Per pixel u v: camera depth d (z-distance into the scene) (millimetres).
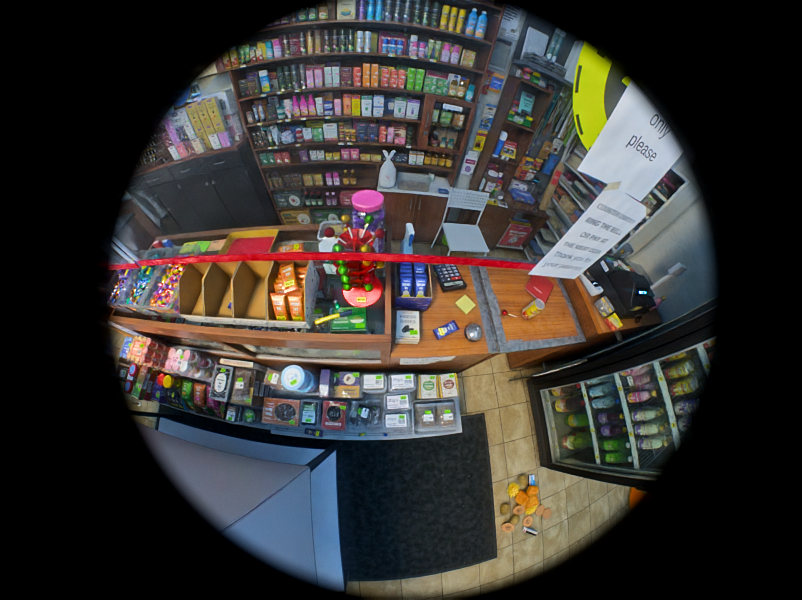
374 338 625
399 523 961
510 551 851
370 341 618
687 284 787
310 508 498
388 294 714
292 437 1169
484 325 922
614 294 858
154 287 501
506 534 936
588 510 991
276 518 302
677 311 862
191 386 830
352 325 734
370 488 1077
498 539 915
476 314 948
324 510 812
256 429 1134
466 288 1020
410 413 1139
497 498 1102
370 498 1038
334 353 979
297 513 405
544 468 1232
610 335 1029
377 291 711
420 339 847
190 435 822
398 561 795
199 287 589
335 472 953
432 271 1045
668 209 776
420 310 909
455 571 768
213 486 271
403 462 1206
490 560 815
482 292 1021
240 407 932
